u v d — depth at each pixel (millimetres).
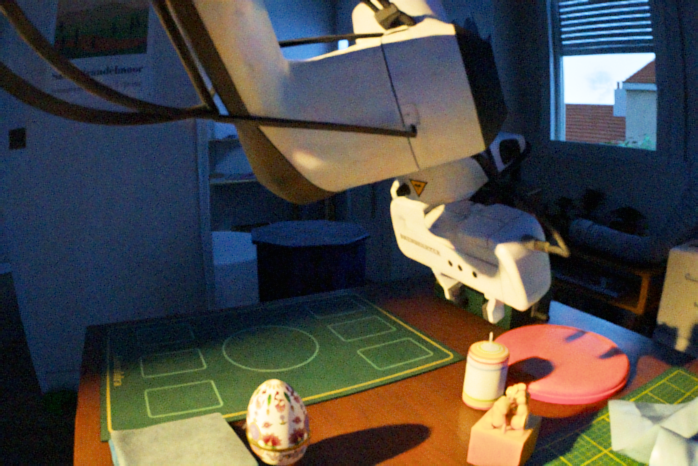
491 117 265
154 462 364
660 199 1793
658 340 1428
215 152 4319
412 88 256
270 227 1670
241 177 4432
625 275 2020
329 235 1542
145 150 1673
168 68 1644
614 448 383
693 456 259
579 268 2110
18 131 1393
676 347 1347
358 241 1508
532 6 2316
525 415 380
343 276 1485
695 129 1556
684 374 500
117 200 1657
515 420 383
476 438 397
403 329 734
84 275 1640
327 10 4534
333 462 418
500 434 382
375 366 614
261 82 233
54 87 1437
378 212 3014
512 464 372
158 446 389
